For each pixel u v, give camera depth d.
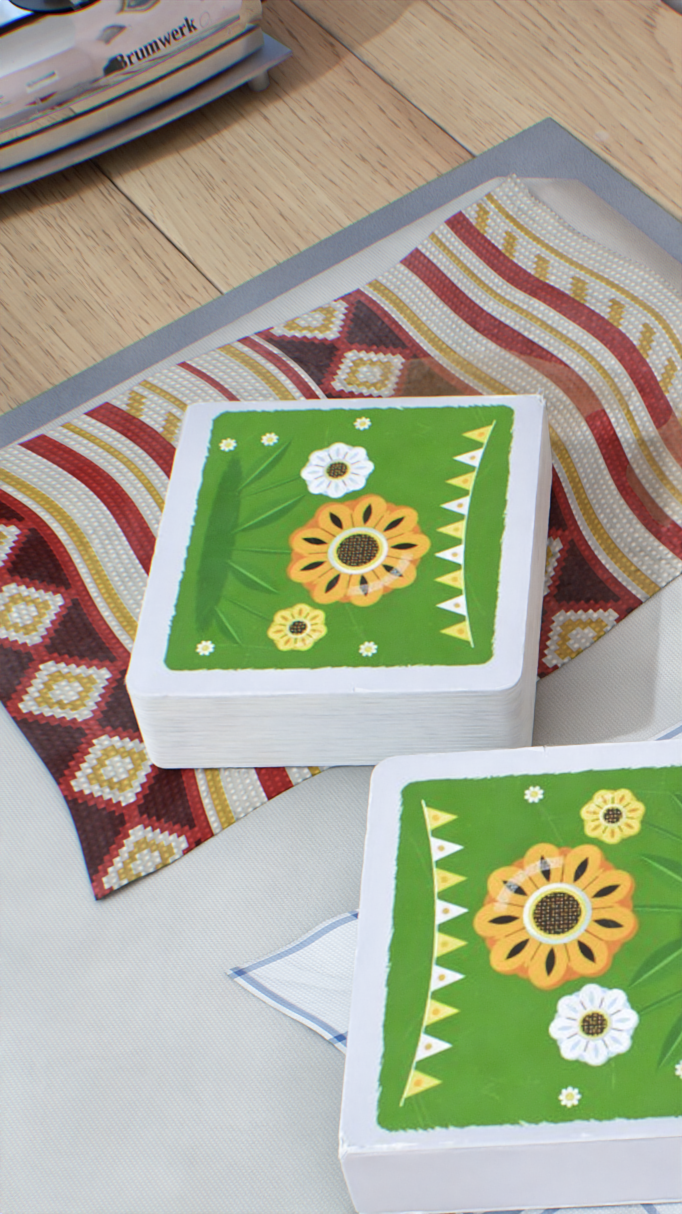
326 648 0.888
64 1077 0.824
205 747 0.898
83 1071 0.825
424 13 1.248
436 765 0.844
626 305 1.070
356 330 1.072
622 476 0.998
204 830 0.890
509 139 1.164
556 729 0.912
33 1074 0.826
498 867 0.814
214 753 0.901
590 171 1.143
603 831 0.820
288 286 1.102
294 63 1.227
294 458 0.954
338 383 1.049
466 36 1.232
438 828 0.826
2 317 1.110
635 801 0.827
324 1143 0.800
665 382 1.035
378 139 1.179
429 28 1.239
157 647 0.893
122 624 0.963
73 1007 0.843
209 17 1.170
